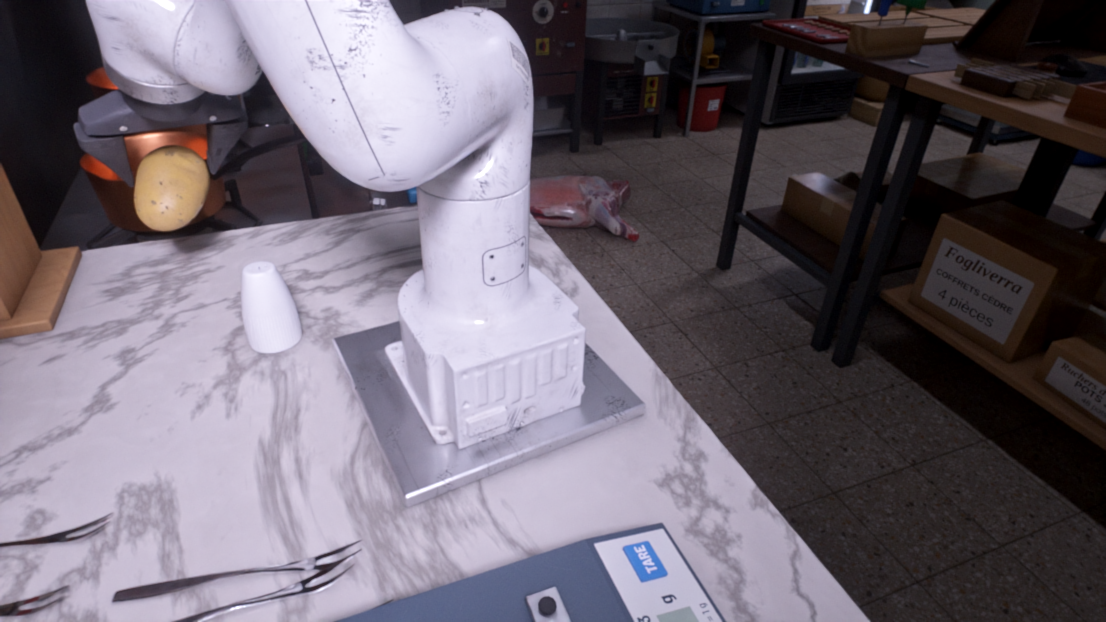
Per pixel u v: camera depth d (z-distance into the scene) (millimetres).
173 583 395
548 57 3128
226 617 381
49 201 1114
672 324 2165
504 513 447
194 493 455
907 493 1592
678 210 2894
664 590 367
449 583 363
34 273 666
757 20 3745
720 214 2870
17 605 382
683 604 362
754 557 423
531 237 782
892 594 1366
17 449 484
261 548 420
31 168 1065
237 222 958
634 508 453
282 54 302
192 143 922
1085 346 1489
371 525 436
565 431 496
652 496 462
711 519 447
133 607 384
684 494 464
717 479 477
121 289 667
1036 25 1820
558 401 505
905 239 2149
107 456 481
